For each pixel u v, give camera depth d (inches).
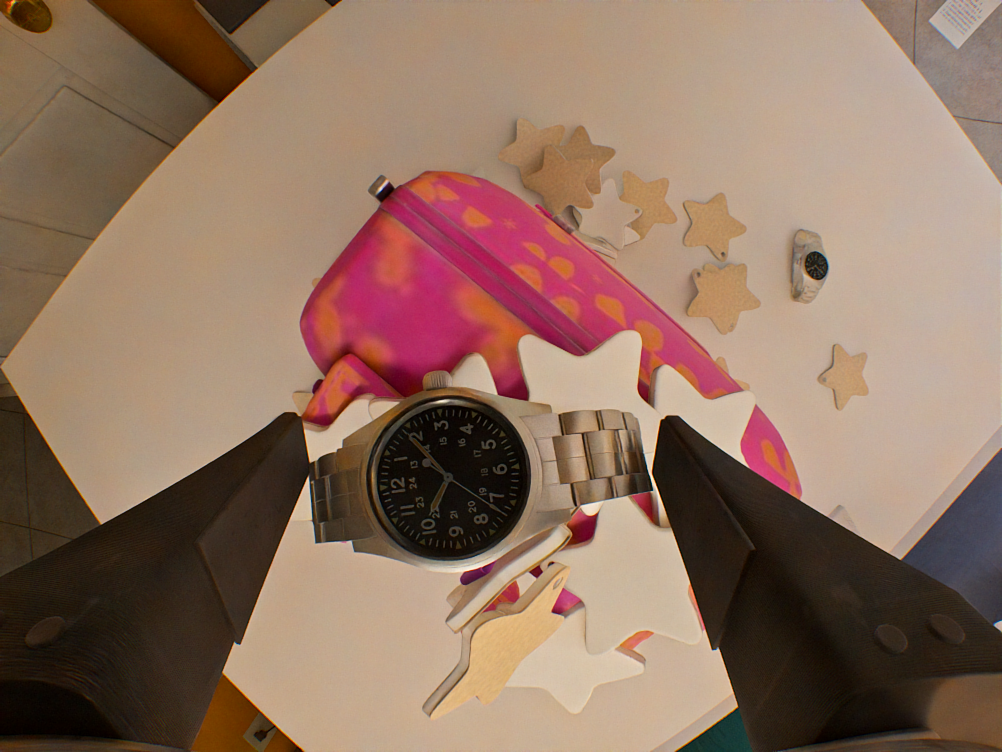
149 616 2.30
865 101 21.41
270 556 3.91
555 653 9.27
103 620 2.08
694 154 21.89
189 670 2.58
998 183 21.40
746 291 21.97
